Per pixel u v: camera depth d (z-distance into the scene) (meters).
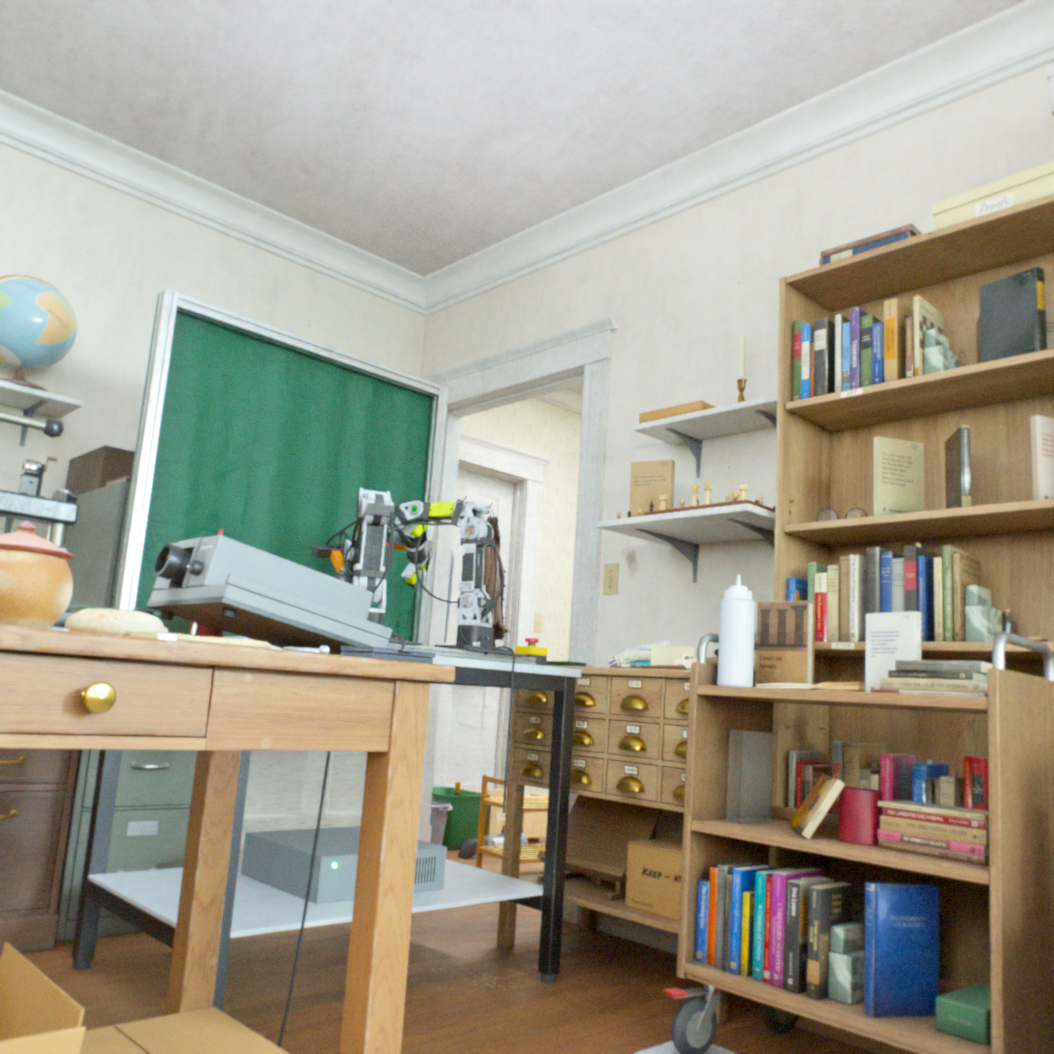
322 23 2.706
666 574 3.156
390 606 3.164
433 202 3.672
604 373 3.509
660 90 2.907
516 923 3.108
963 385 2.299
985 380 2.256
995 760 1.663
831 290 2.668
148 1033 1.260
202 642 1.155
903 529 2.376
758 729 2.334
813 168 2.997
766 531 2.761
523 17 2.631
